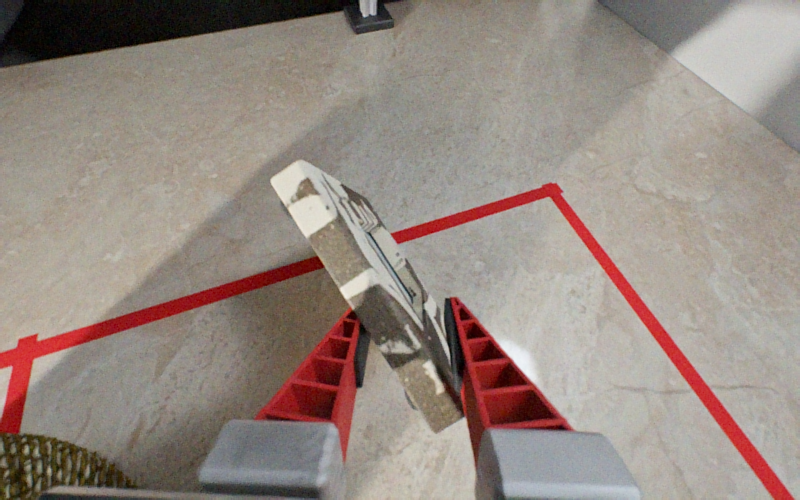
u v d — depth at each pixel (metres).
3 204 0.276
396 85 0.368
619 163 0.316
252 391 0.209
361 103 0.351
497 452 0.055
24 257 0.252
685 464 0.195
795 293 0.251
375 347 0.224
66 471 0.183
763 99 0.341
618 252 0.266
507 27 0.435
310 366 0.083
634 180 0.305
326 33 0.418
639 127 0.342
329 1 1.916
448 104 0.354
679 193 0.299
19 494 0.175
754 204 0.294
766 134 0.341
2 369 0.212
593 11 0.461
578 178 0.305
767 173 0.313
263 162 0.306
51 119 0.329
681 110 0.357
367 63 0.388
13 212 0.273
